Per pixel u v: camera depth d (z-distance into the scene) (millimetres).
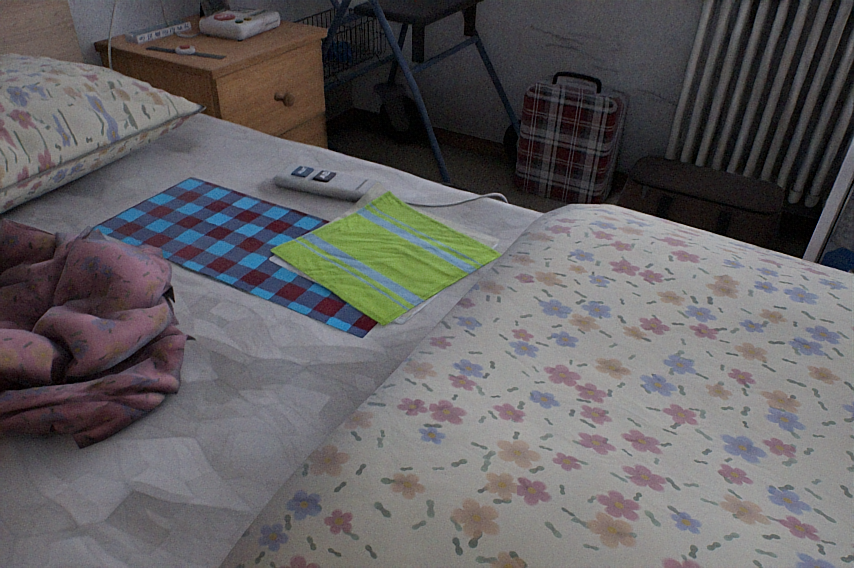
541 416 533
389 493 453
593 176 2067
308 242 939
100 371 668
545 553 420
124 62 1591
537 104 2040
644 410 555
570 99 1983
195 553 552
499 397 548
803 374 601
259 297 839
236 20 1623
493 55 2266
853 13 1723
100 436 643
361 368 739
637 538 431
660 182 1797
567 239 769
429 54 2383
